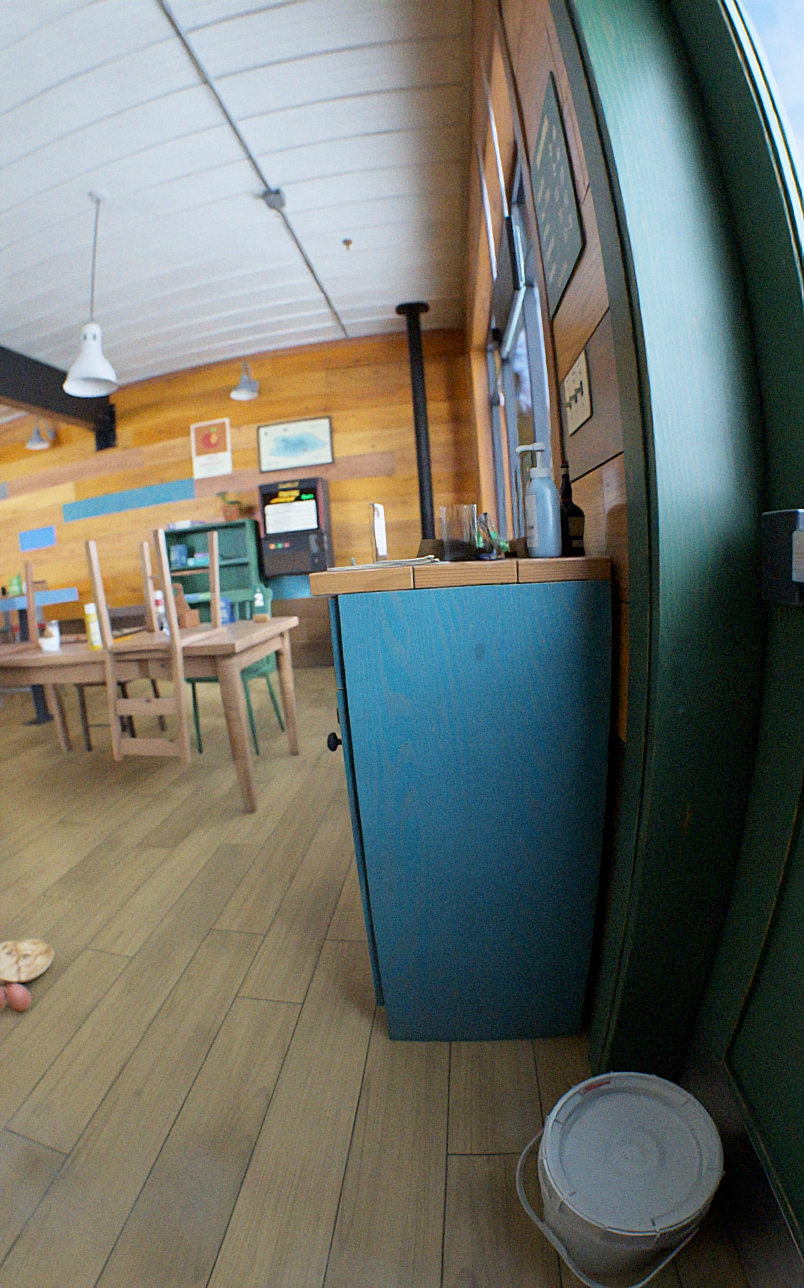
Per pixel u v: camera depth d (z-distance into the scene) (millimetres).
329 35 1202
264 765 2579
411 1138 711
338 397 4454
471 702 778
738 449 529
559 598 735
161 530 1723
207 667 1956
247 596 2993
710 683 589
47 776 2466
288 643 2618
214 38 1128
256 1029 974
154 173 1826
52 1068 791
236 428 4585
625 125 449
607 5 396
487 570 737
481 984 891
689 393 522
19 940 1189
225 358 4431
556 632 746
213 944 1260
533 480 758
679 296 497
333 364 4391
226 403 4541
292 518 4421
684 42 400
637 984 691
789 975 488
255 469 4653
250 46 1202
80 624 5140
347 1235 531
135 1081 800
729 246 473
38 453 4787
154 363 4228
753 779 605
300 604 4880
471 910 855
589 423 801
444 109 1659
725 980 628
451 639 761
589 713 766
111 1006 1000
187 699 4051
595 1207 422
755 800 598
